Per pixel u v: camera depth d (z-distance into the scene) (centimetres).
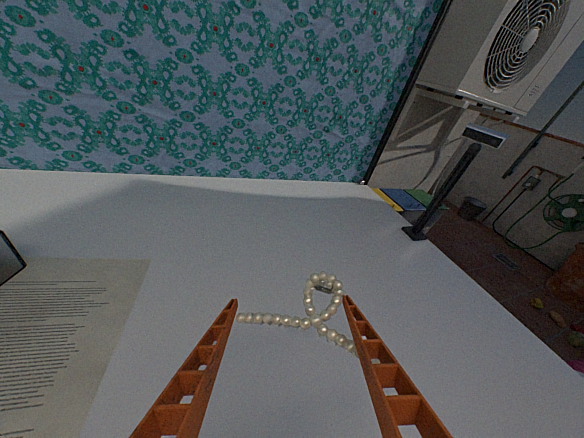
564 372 44.3
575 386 42.4
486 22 93.5
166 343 32.3
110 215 49.0
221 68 55.4
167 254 44.4
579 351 147.2
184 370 11.1
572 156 209.1
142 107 54.7
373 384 10.4
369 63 67.2
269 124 68.1
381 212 80.2
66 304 33.2
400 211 154.2
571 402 39.7
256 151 72.0
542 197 228.3
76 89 48.7
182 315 35.9
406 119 141.9
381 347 12.3
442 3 63.7
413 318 46.2
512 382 40.0
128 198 54.8
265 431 27.3
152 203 55.4
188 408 9.1
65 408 25.0
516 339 48.2
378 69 69.3
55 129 51.6
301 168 82.1
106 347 30.2
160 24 47.1
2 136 49.2
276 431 27.6
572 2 98.1
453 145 178.3
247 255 49.2
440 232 233.1
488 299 56.4
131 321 33.4
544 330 155.0
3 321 29.8
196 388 11.0
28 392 25.3
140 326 33.2
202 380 10.3
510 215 252.0
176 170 66.9
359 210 77.5
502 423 34.3
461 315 49.9
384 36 64.0
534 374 42.4
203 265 44.4
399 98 78.1
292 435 27.6
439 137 167.0
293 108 67.6
